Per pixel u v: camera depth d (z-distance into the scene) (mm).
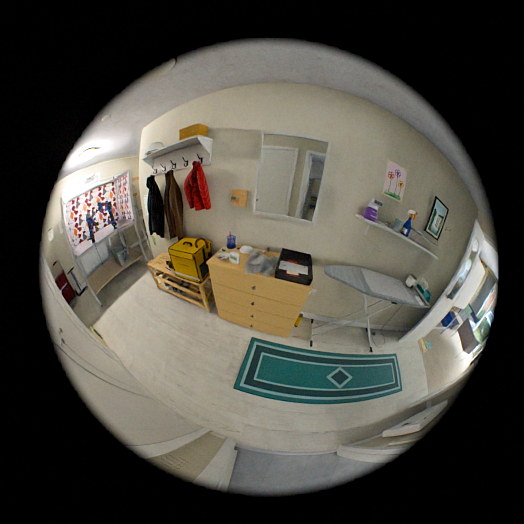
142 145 761
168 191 976
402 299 738
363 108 353
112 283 1392
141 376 645
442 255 673
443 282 784
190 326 1289
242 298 1105
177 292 1639
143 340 962
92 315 778
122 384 302
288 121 602
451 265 640
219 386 852
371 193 742
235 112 596
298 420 646
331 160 708
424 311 1090
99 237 944
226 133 720
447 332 1030
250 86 414
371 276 952
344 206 864
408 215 699
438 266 749
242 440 456
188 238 1275
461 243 446
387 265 991
